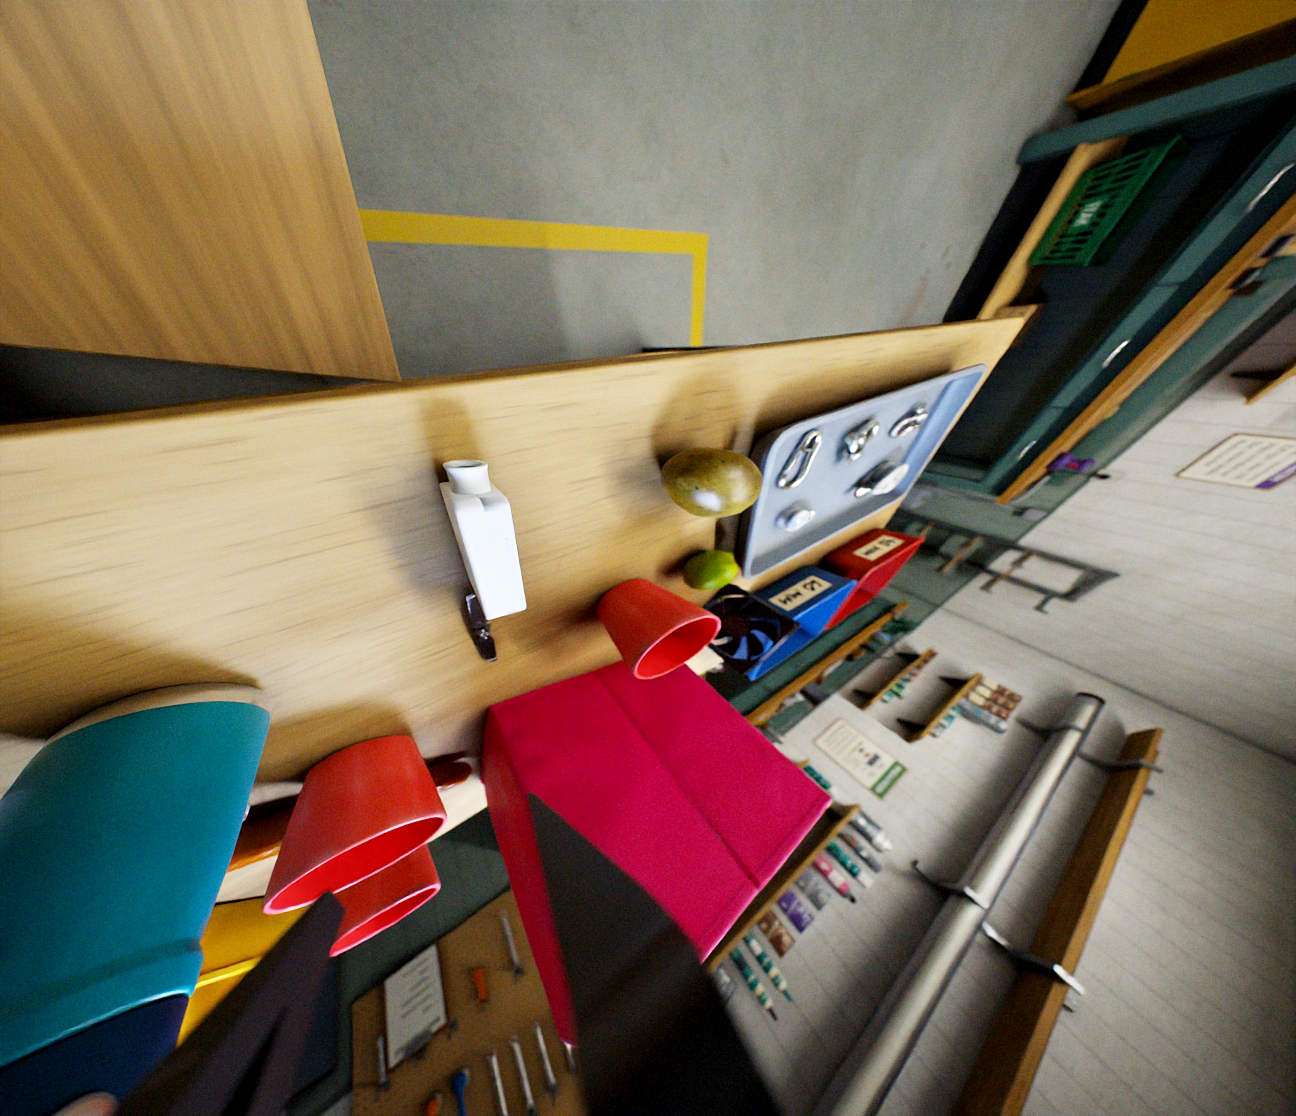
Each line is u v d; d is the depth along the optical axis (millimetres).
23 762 169
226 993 62
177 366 598
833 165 982
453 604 251
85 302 158
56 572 133
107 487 126
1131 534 1968
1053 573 2341
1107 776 1936
